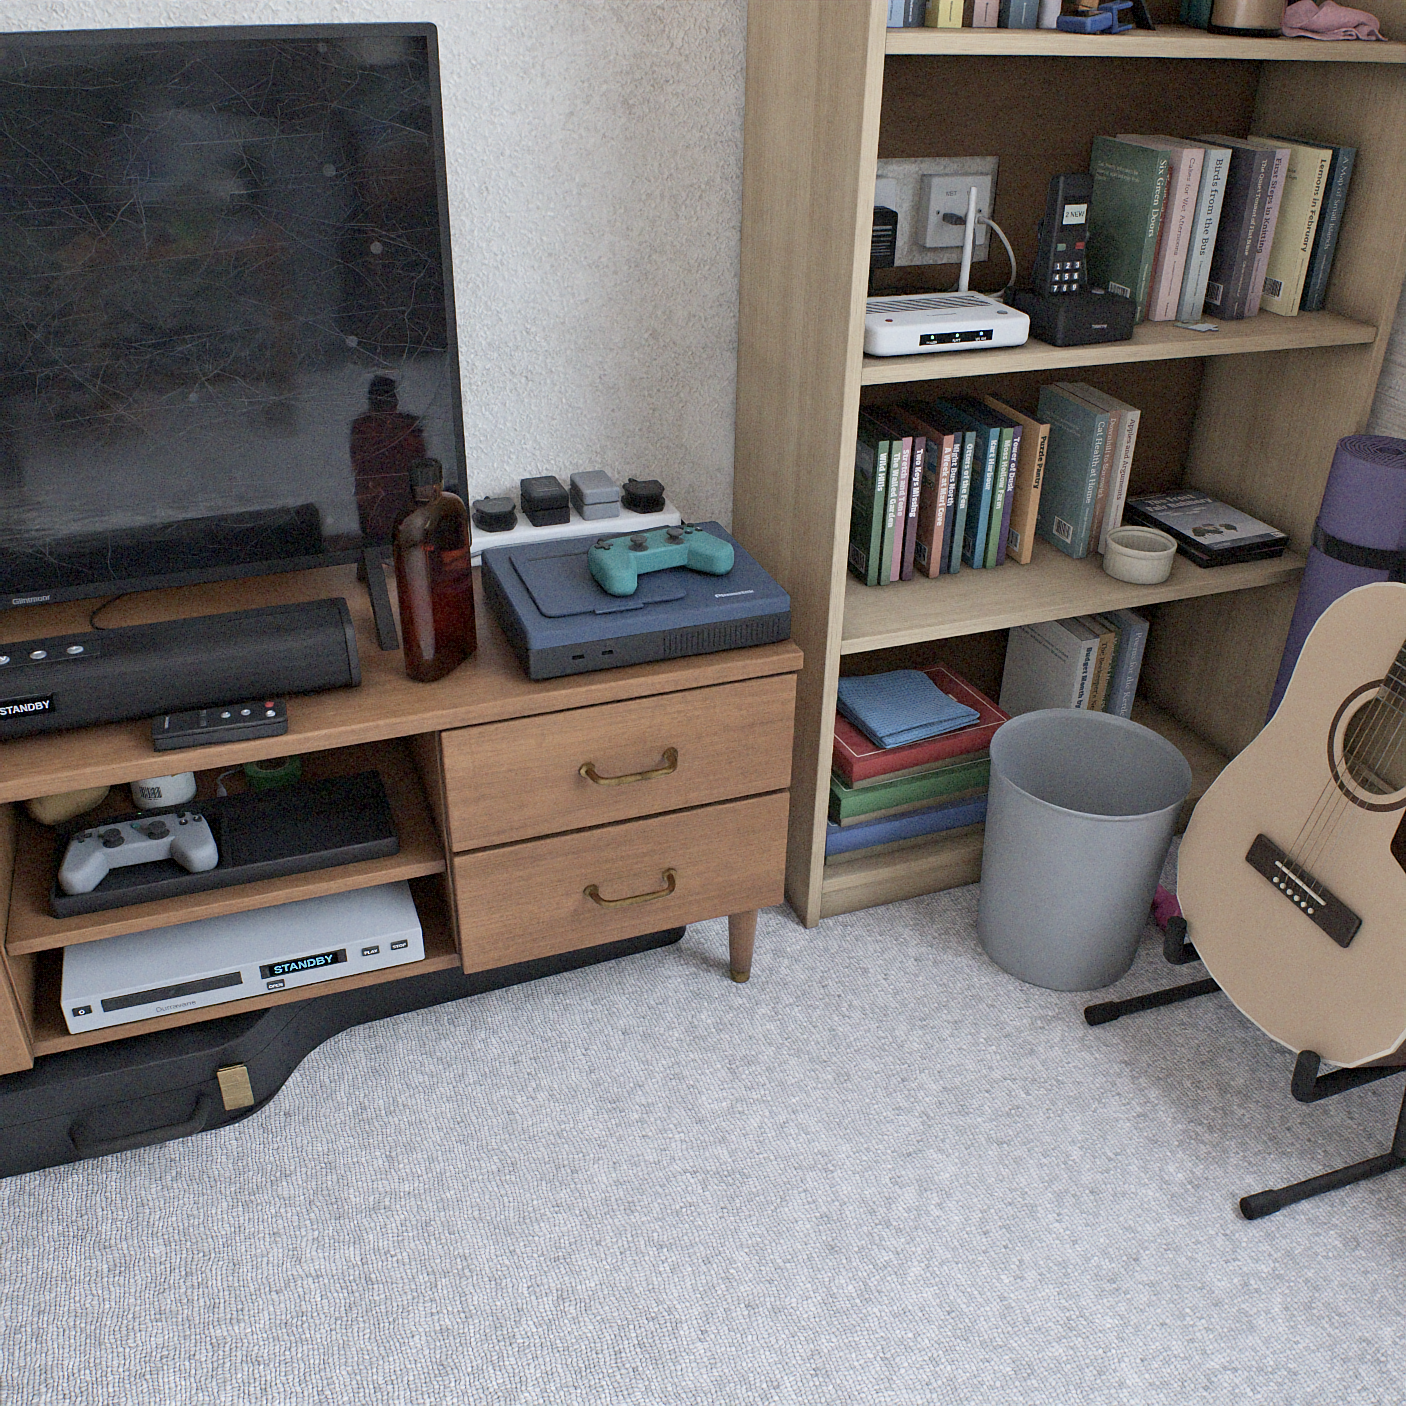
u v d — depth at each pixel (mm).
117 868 1340
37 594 1307
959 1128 1444
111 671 1194
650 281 1575
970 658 2002
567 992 1622
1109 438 1689
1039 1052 1546
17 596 1300
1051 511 1785
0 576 1285
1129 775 1688
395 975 1420
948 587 1667
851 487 1434
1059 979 1626
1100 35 1296
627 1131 1433
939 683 1875
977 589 1664
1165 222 1536
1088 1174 1390
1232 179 1541
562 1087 1487
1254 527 1791
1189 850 1503
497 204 1471
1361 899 1287
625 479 1688
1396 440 1624
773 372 1540
